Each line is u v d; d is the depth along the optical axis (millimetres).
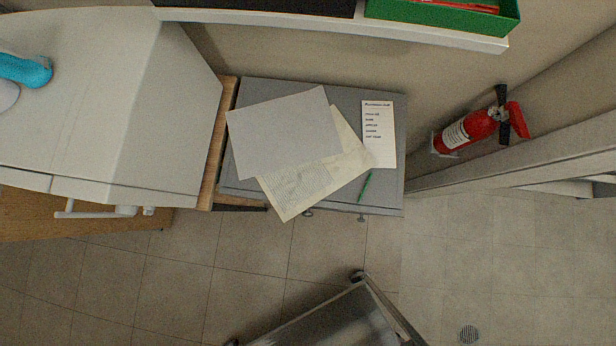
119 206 393
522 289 1253
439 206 1357
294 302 1269
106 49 354
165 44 382
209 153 612
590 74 363
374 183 592
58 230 700
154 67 366
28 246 1344
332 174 598
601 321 1193
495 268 1281
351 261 1307
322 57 554
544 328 1204
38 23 373
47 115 333
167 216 1317
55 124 330
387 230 1336
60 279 1303
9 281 1299
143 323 1254
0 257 1330
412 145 1094
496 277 1271
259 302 1272
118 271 1312
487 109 564
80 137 324
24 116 334
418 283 1276
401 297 1264
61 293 1287
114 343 1231
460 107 688
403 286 1275
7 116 336
